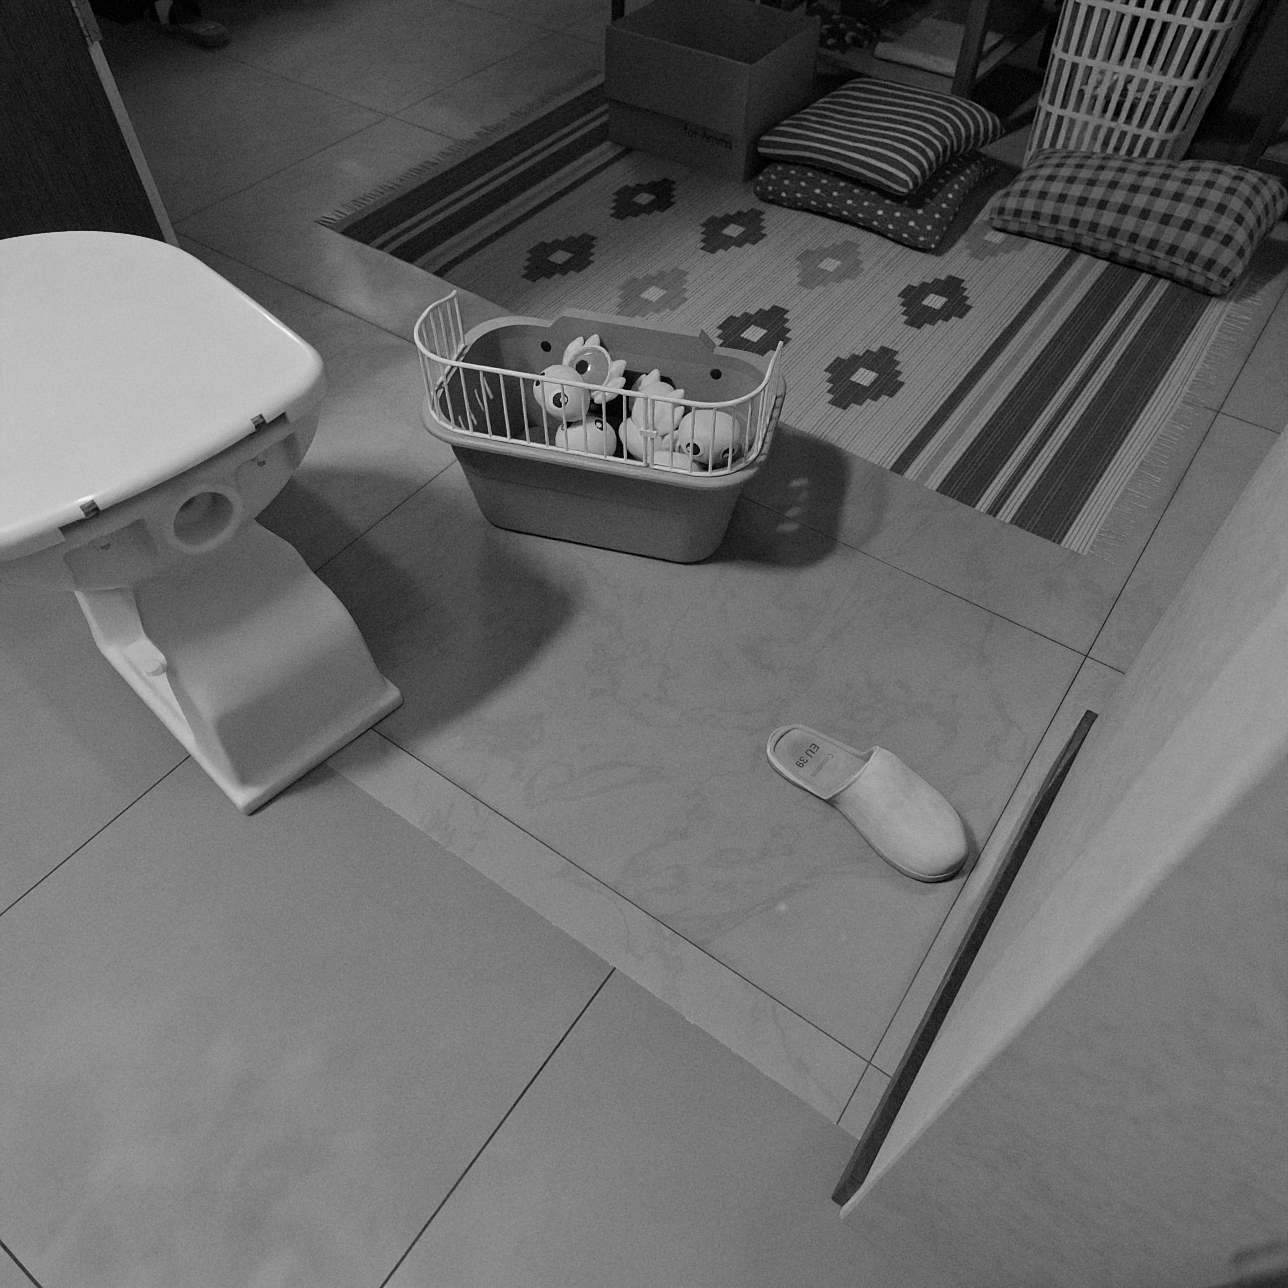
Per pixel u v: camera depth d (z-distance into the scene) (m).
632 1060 0.924
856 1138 0.884
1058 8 2.262
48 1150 0.874
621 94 2.001
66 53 1.171
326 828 1.075
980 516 1.393
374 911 1.015
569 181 1.996
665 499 1.214
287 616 1.016
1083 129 2.114
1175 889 0.325
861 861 1.054
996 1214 0.616
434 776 1.117
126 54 2.378
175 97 2.232
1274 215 1.684
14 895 1.024
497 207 1.928
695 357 1.325
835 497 1.416
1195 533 1.374
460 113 2.197
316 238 1.856
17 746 1.139
